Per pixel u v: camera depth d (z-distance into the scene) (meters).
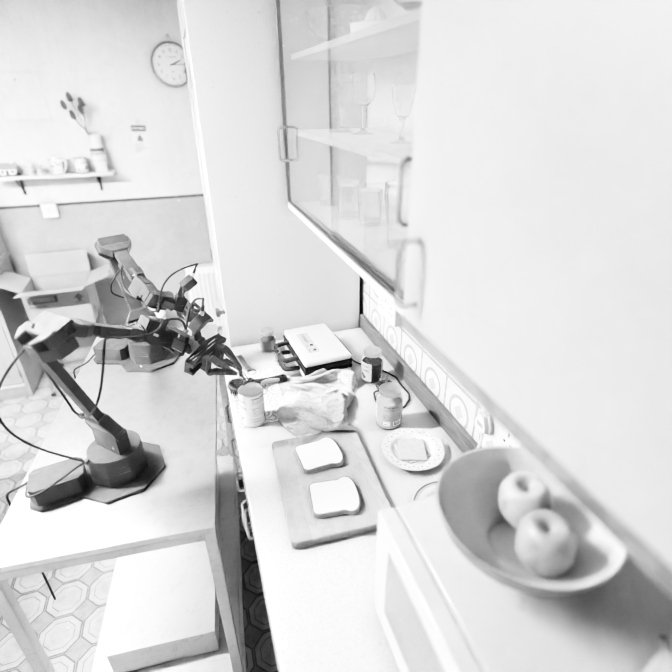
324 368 1.553
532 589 0.541
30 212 2.985
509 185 0.461
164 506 1.065
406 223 0.741
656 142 0.312
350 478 1.126
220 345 1.210
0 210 2.930
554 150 0.399
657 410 0.342
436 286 0.636
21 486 1.114
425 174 0.619
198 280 3.429
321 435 1.290
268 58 1.414
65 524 1.023
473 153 0.510
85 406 1.016
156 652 1.381
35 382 3.148
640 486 0.366
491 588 0.624
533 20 0.399
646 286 0.335
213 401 1.432
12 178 2.760
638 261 0.339
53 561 0.954
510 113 0.444
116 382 1.532
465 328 0.581
